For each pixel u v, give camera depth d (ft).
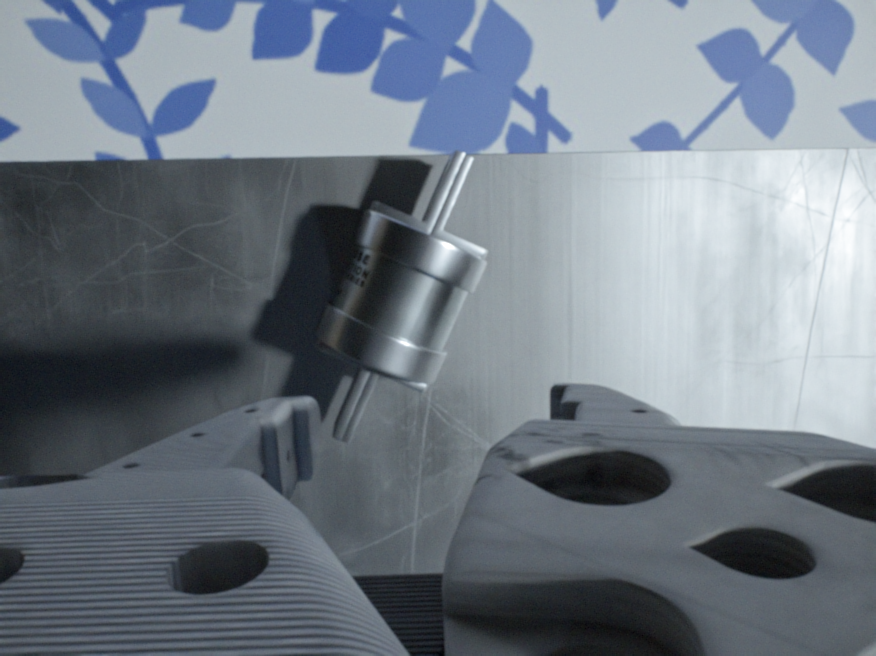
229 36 0.533
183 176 0.548
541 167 0.570
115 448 0.568
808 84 0.574
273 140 0.545
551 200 0.574
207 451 0.245
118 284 0.554
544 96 0.558
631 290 0.588
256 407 0.302
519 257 0.577
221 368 0.568
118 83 0.531
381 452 0.586
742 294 0.597
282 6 0.534
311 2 0.536
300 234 0.561
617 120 0.565
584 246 0.581
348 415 0.511
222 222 0.555
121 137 0.535
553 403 0.322
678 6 0.559
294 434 0.320
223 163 0.550
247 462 0.263
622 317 0.590
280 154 0.546
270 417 0.285
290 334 0.569
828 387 0.613
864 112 0.581
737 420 0.609
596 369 0.594
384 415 0.583
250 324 0.566
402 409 0.584
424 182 0.564
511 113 0.557
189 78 0.535
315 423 0.336
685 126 0.570
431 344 0.499
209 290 0.560
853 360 0.612
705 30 0.562
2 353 0.552
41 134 0.530
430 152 0.556
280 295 0.565
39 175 0.540
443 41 0.547
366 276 0.489
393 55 0.545
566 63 0.556
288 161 0.554
